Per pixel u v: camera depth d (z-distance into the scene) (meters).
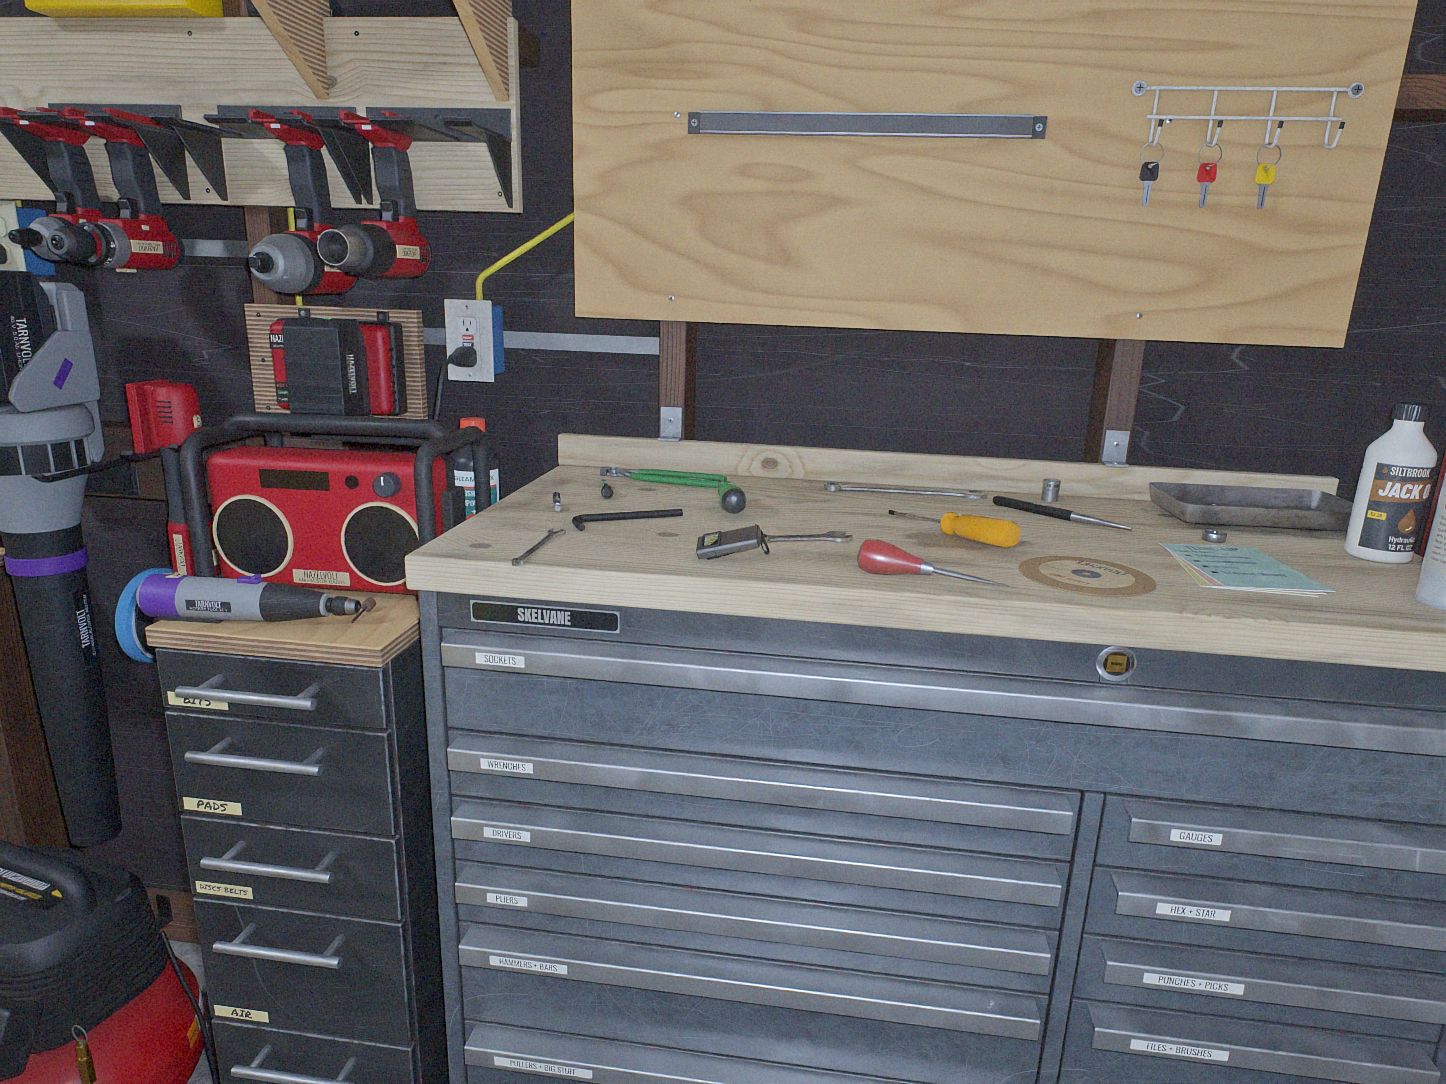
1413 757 0.820
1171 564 0.949
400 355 1.312
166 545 1.592
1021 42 1.119
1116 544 1.018
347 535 1.056
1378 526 0.973
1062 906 0.909
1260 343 1.174
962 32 1.125
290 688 0.981
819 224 1.208
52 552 1.360
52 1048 1.148
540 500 1.126
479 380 1.338
